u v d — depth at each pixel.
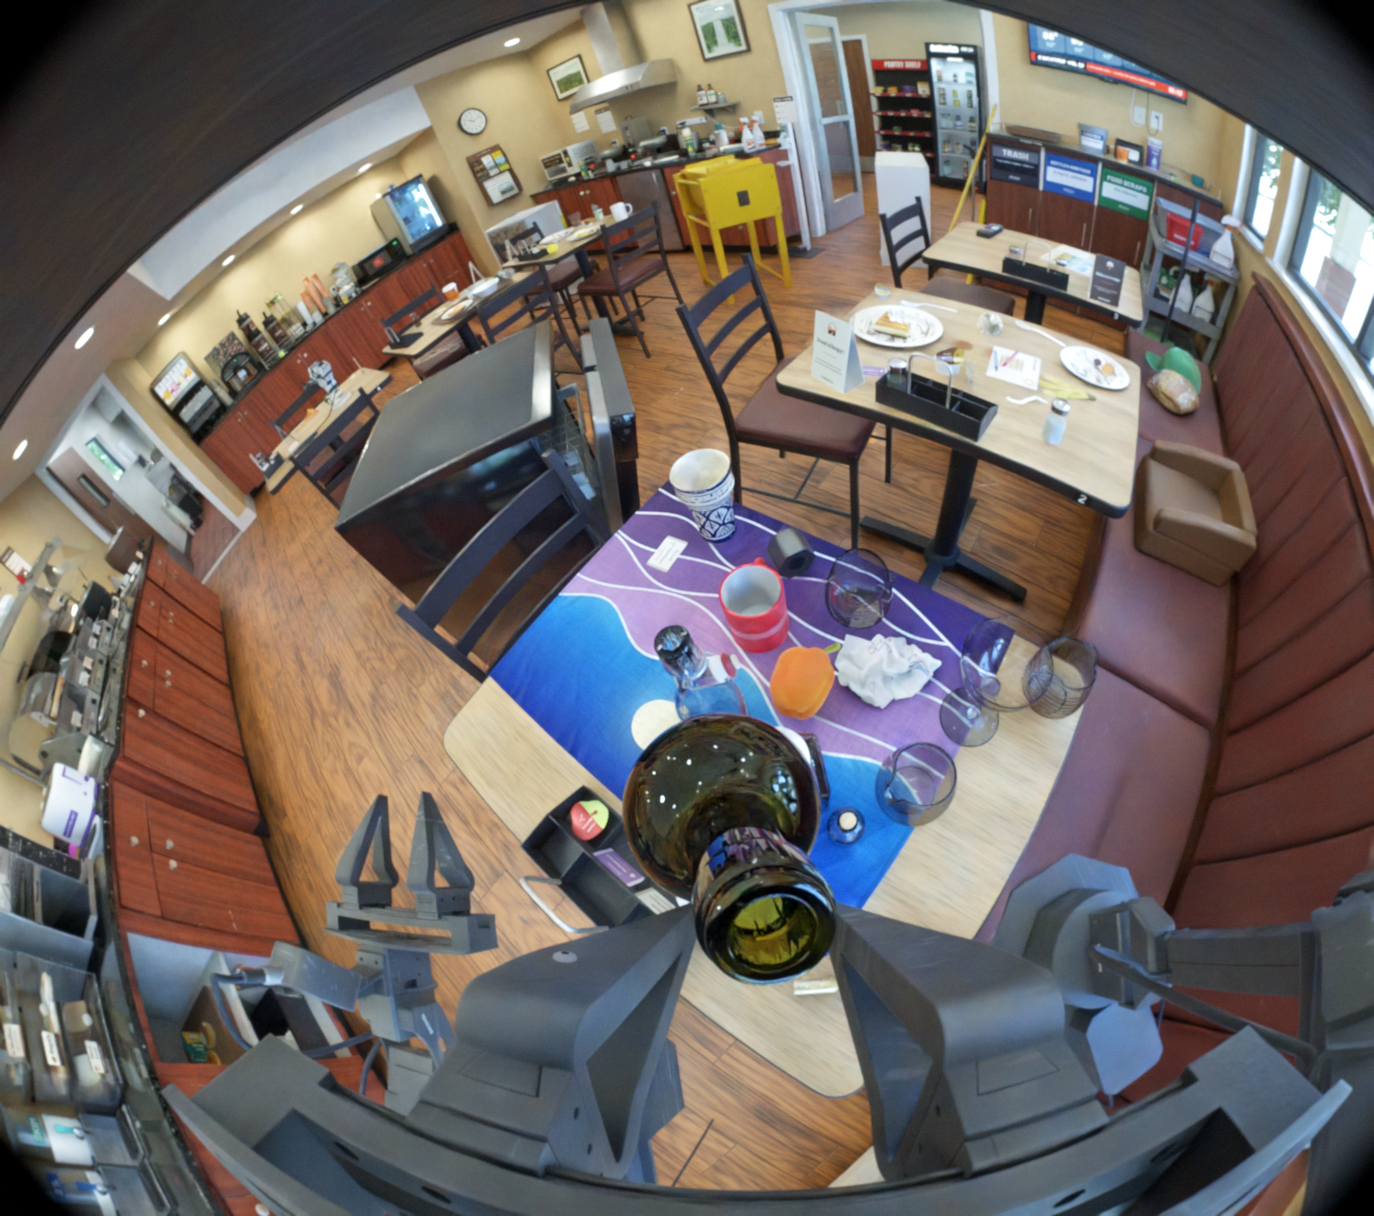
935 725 0.549
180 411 2.578
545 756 0.649
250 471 3.392
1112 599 0.825
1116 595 0.826
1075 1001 0.281
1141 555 0.850
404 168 3.304
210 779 1.310
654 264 2.356
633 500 1.148
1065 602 1.309
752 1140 0.752
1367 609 0.266
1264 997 0.190
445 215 3.746
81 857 0.568
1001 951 0.060
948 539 1.359
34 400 0.683
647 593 0.755
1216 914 0.379
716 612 0.708
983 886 0.437
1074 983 0.292
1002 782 0.491
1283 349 0.572
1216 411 0.998
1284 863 0.292
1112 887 0.376
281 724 1.839
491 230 3.010
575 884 0.542
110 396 2.761
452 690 1.685
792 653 0.575
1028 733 0.510
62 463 1.588
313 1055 0.173
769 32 1.863
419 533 1.039
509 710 0.702
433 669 1.762
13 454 0.726
